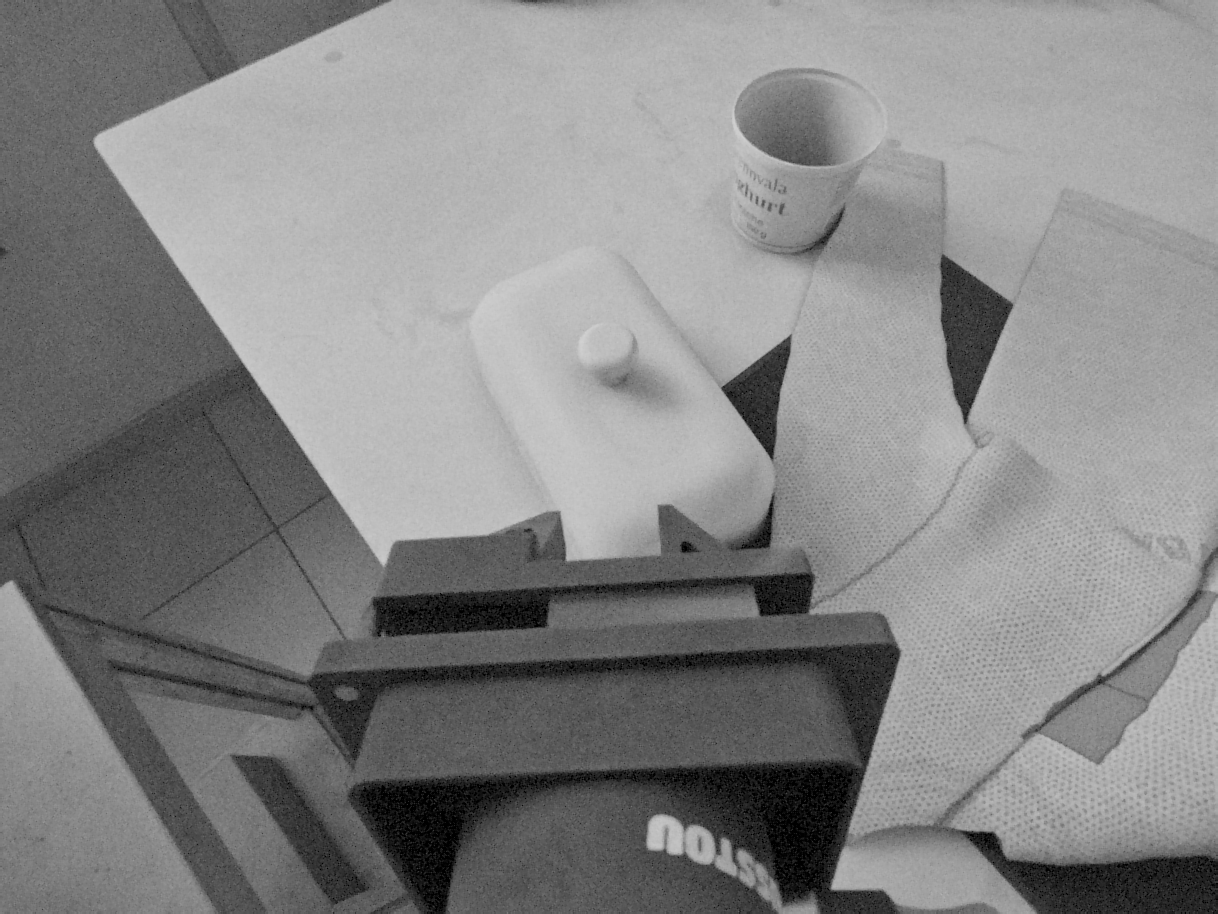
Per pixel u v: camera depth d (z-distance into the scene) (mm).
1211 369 320
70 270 897
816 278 348
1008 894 230
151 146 411
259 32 845
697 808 104
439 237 372
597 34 452
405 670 117
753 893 100
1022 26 447
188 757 939
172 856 369
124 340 1016
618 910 90
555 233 372
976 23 449
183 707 969
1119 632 252
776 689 112
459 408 322
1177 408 307
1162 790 214
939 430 303
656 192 385
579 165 396
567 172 393
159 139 414
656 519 237
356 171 397
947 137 400
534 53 444
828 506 291
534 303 280
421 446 313
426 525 296
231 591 1045
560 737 108
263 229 378
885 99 417
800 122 355
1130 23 446
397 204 384
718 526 248
